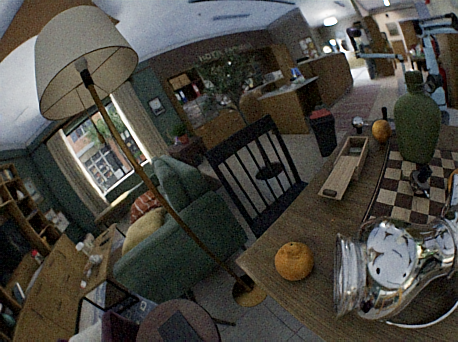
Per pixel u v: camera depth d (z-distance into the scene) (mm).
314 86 2537
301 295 207
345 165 361
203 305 893
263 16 3402
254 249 344
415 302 75
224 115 3725
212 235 914
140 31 1888
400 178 259
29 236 1043
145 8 1382
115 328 366
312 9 3404
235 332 650
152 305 991
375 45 2745
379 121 354
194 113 3397
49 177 2178
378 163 340
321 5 3079
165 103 3409
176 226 822
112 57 453
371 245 114
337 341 110
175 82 3059
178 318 416
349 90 3370
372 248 111
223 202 936
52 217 1841
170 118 3530
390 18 2728
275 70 4631
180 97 3291
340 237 154
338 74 2920
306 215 353
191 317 416
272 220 759
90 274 976
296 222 351
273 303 738
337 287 172
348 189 341
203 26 2885
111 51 435
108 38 259
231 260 1171
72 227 2403
